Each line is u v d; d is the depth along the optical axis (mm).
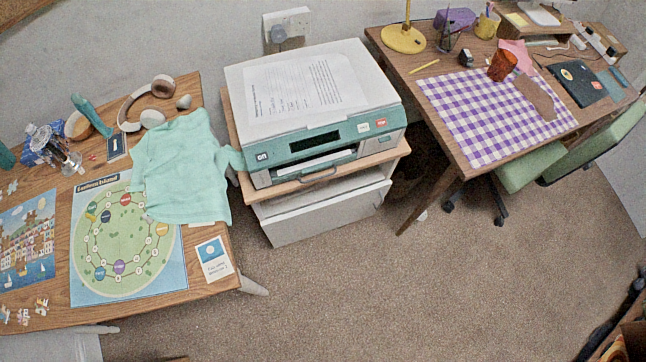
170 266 553
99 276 527
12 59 499
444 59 853
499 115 748
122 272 537
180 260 560
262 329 1118
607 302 1103
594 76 874
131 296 514
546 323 1094
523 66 854
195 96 779
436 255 1284
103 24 589
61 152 614
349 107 692
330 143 682
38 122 713
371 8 885
